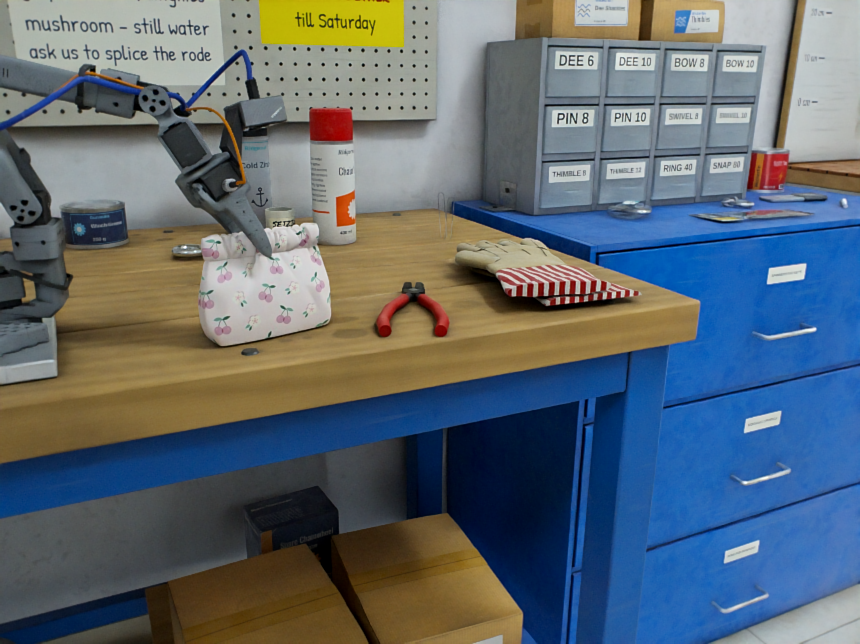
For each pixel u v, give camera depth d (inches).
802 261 51.00
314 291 29.20
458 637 42.86
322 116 42.46
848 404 58.05
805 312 52.69
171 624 50.20
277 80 50.02
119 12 44.98
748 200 60.07
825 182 67.43
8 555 52.53
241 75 48.97
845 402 57.81
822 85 70.82
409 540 50.88
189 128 25.03
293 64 50.16
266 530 50.66
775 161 63.31
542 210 52.77
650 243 45.03
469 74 56.80
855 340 56.08
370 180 55.89
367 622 43.47
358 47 51.68
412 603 44.74
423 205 58.34
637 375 34.61
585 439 47.19
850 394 57.78
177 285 35.93
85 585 55.58
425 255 42.29
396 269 39.19
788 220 51.45
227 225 28.00
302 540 52.22
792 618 62.59
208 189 25.92
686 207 56.54
